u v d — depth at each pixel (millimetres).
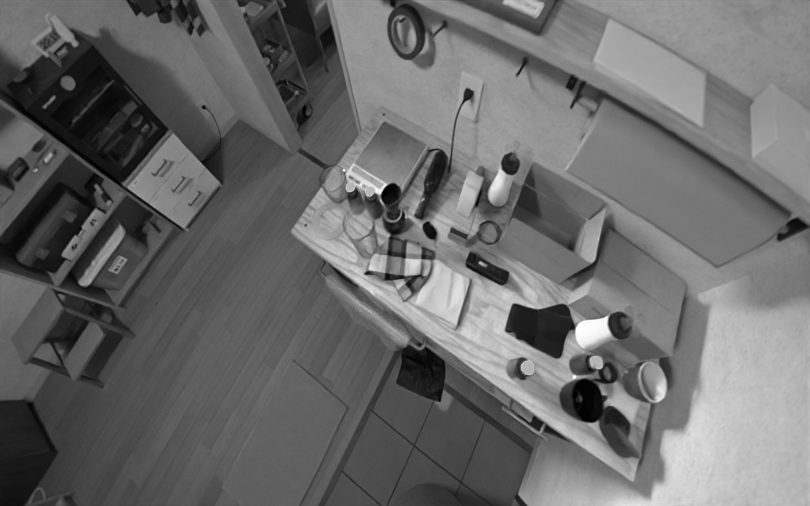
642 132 452
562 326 739
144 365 1482
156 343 1528
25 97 863
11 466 1088
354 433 1402
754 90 389
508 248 799
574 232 824
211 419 1402
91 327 1352
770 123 333
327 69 2275
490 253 826
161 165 1446
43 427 1328
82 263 1363
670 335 639
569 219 795
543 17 415
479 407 1451
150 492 1264
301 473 1326
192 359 1505
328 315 1607
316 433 1392
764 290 563
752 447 461
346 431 1404
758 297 573
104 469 1282
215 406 1425
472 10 443
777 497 385
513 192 899
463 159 941
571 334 748
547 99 645
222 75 1670
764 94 363
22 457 1125
